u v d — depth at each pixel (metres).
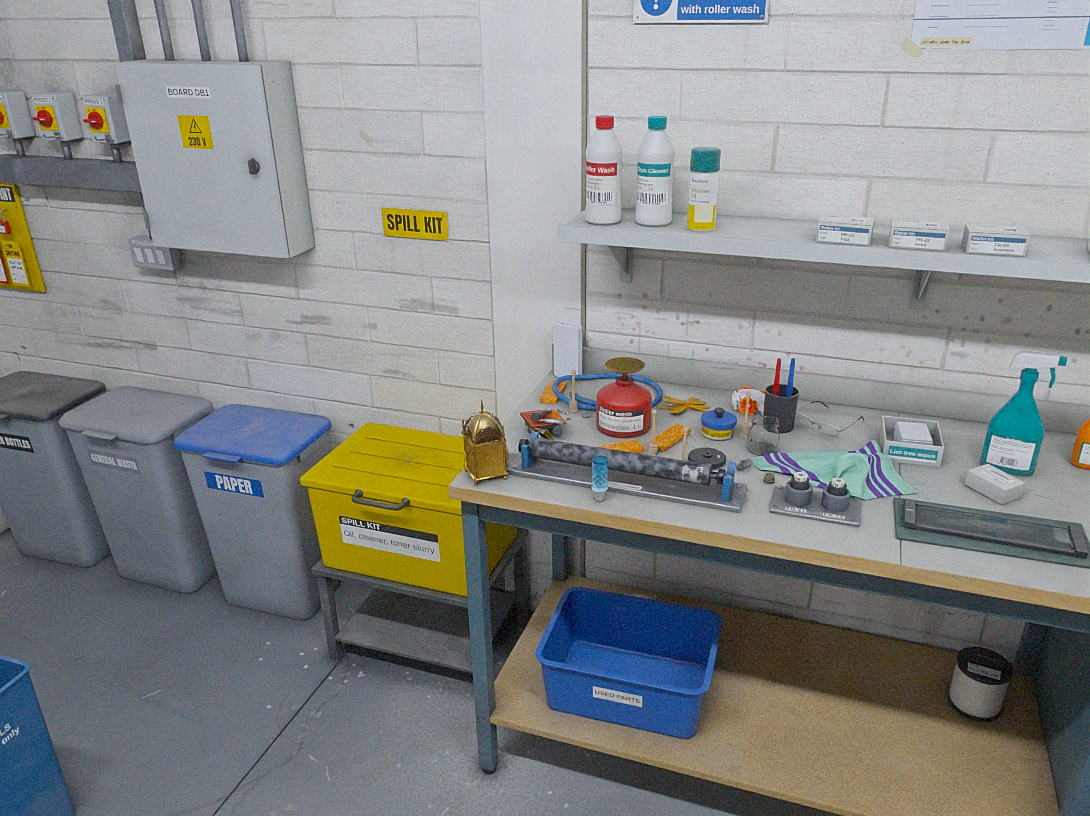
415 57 2.176
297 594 2.743
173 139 2.348
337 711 2.441
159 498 2.739
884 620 2.407
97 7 2.417
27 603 2.894
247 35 2.302
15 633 2.757
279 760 2.287
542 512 1.779
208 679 2.561
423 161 2.287
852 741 2.060
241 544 2.712
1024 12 1.721
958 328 2.018
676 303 2.220
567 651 2.328
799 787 1.943
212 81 2.233
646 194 1.949
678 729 2.056
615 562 2.631
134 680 2.561
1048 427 2.020
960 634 2.348
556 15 2.016
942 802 1.902
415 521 2.286
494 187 2.246
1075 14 1.695
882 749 2.037
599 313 2.303
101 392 2.970
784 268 2.095
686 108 2.012
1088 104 1.752
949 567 1.551
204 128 2.300
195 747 2.330
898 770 1.982
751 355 2.212
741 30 1.905
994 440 1.834
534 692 2.216
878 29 1.818
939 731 2.084
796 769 1.988
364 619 2.657
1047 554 1.573
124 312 2.870
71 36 2.486
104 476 2.786
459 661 2.485
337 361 2.661
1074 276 1.667
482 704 2.128
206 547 2.947
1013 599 1.517
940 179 1.899
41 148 2.695
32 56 2.561
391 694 2.498
